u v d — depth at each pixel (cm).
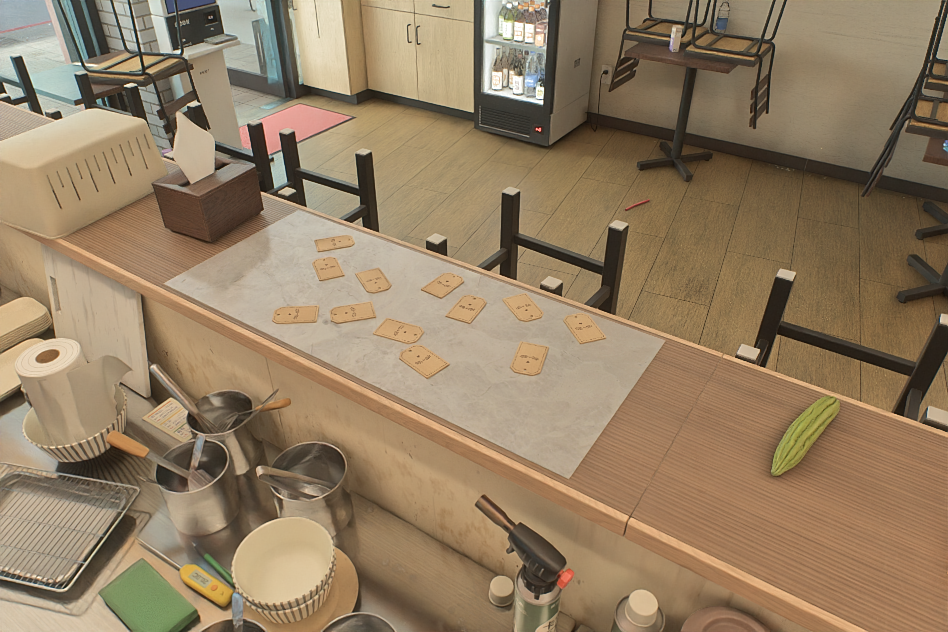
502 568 115.3
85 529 122.5
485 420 99.8
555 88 442.6
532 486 92.5
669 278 335.0
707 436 97.1
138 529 122.7
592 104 495.2
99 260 136.3
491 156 455.3
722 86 438.4
